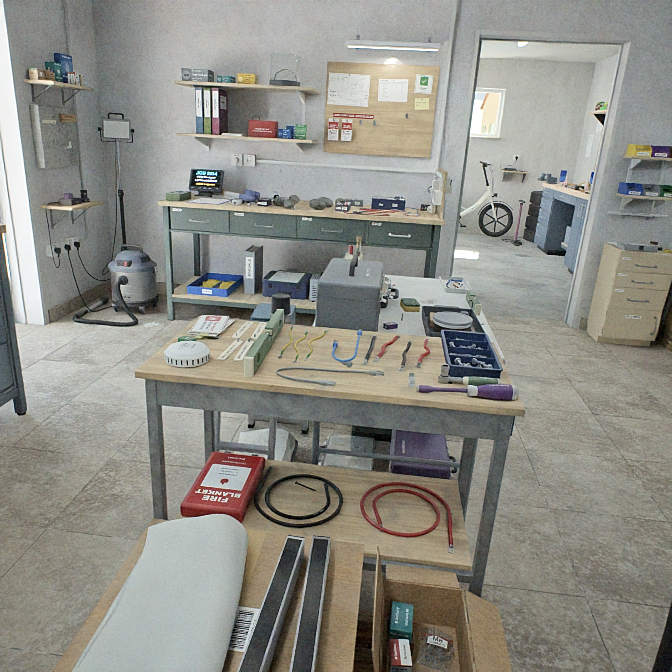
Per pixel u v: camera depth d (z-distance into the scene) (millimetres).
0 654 1445
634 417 2955
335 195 4266
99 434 2500
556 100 8151
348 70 3957
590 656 1536
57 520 1944
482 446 2583
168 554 1178
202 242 4511
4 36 3208
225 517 1222
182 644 967
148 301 4114
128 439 2475
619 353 3895
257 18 3926
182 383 1306
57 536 1869
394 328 1879
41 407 2708
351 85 3986
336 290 1683
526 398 3107
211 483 1602
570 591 1760
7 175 3479
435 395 1260
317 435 1884
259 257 4166
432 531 1520
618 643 1582
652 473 2442
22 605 1595
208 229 3791
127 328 3835
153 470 1393
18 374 2558
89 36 4026
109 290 4621
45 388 2904
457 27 3801
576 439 2694
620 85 3821
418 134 4042
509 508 2149
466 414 1248
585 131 8095
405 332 1852
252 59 4017
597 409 3023
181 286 4191
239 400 1303
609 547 1967
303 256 4452
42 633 1512
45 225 3713
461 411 1247
